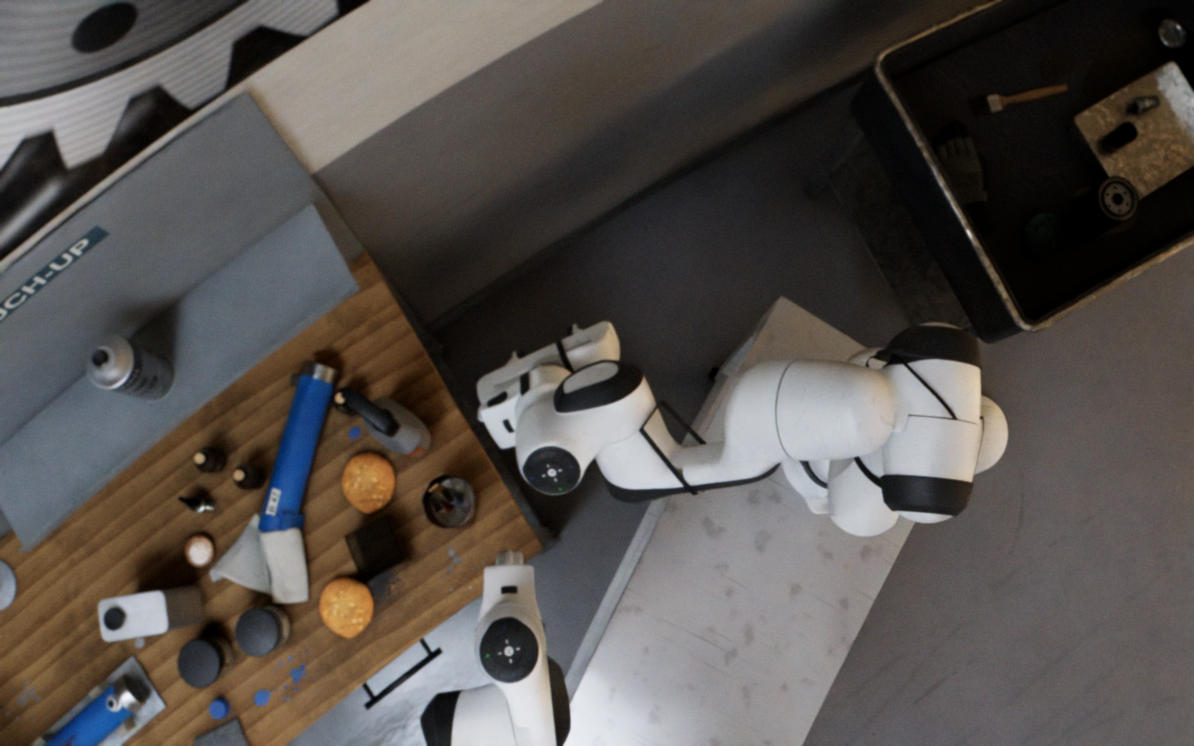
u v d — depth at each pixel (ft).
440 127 4.479
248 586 5.189
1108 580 10.267
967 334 4.054
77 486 3.982
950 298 8.619
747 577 6.150
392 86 3.775
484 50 4.026
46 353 3.476
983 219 7.233
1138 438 10.143
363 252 5.184
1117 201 7.164
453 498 5.153
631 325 8.442
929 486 4.052
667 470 4.407
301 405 5.048
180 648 5.158
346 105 3.654
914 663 9.753
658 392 8.615
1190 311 10.119
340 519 5.389
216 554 5.160
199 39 2.451
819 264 8.884
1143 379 10.066
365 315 5.249
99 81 2.269
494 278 7.647
